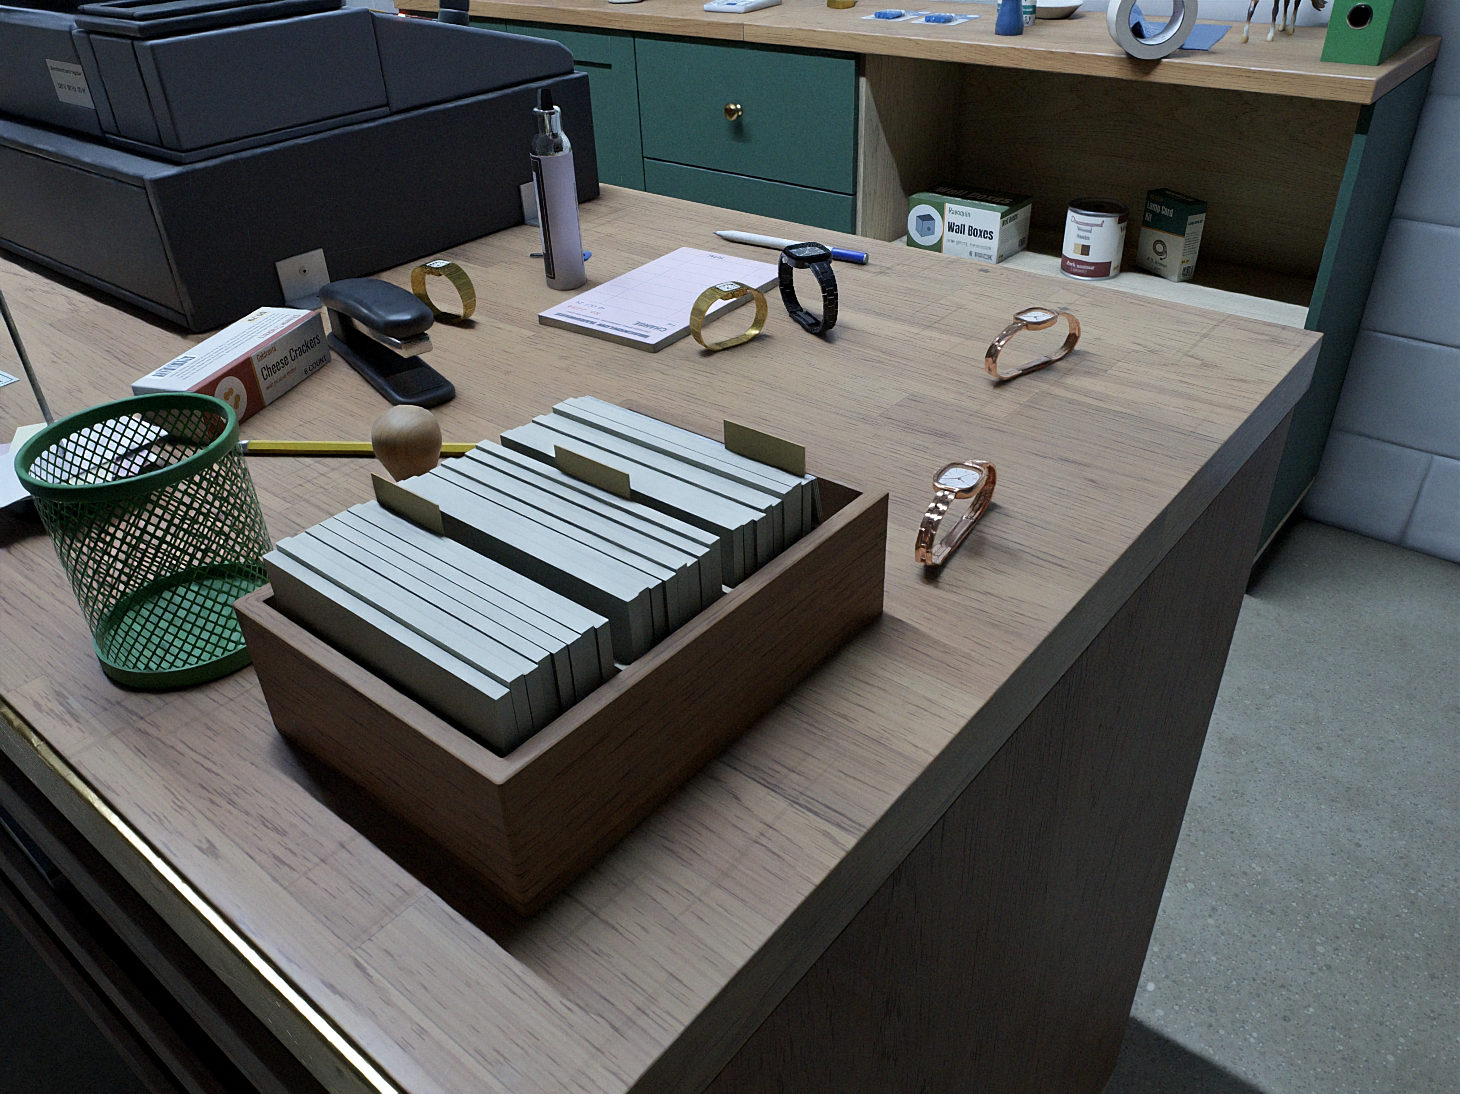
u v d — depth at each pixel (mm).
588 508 413
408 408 502
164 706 451
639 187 2455
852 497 460
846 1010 427
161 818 399
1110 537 531
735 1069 361
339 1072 327
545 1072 312
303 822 395
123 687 462
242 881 373
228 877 375
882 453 609
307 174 814
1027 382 678
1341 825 1558
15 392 719
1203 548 652
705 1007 328
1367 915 1430
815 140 2106
